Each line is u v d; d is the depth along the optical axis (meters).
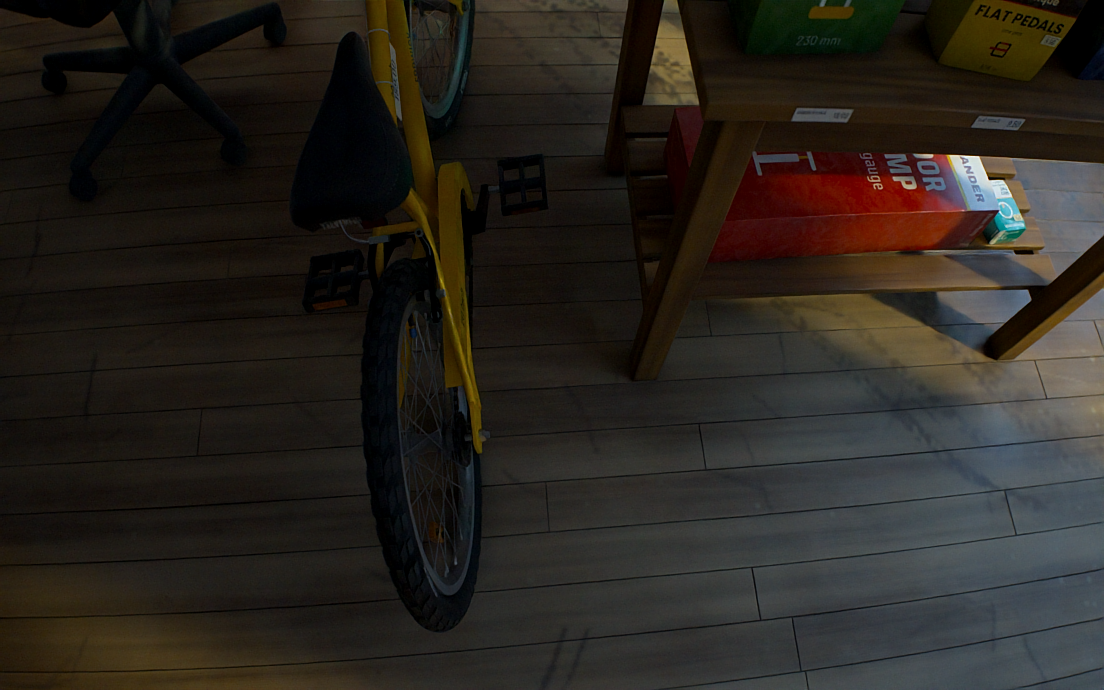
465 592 1.066
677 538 1.279
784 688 1.196
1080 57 0.777
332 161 0.775
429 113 1.402
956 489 1.361
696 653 1.206
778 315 1.474
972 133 0.839
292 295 1.397
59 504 1.201
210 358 1.332
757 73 0.735
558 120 1.621
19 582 1.143
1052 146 0.868
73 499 1.207
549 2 1.767
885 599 1.267
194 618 1.155
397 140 0.798
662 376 1.398
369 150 0.775
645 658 1.196
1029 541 1.332
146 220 1.435
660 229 1.285
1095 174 1.734
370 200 0.743
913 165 1.242
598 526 1.275
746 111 0.728
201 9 1.676
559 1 1.771
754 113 0.731
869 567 1.288
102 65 1.485
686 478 1.323
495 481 1.290
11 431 1.241
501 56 1.682
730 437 1.361
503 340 1.398
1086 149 0.876
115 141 1.506
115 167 1.479
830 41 0.741
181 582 1.175
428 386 1.348
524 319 1.420
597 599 1.227
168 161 1.495
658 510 1.295
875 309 1.501
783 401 1.400
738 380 1.409
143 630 1.139
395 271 0.922
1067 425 1.438
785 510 1.316
